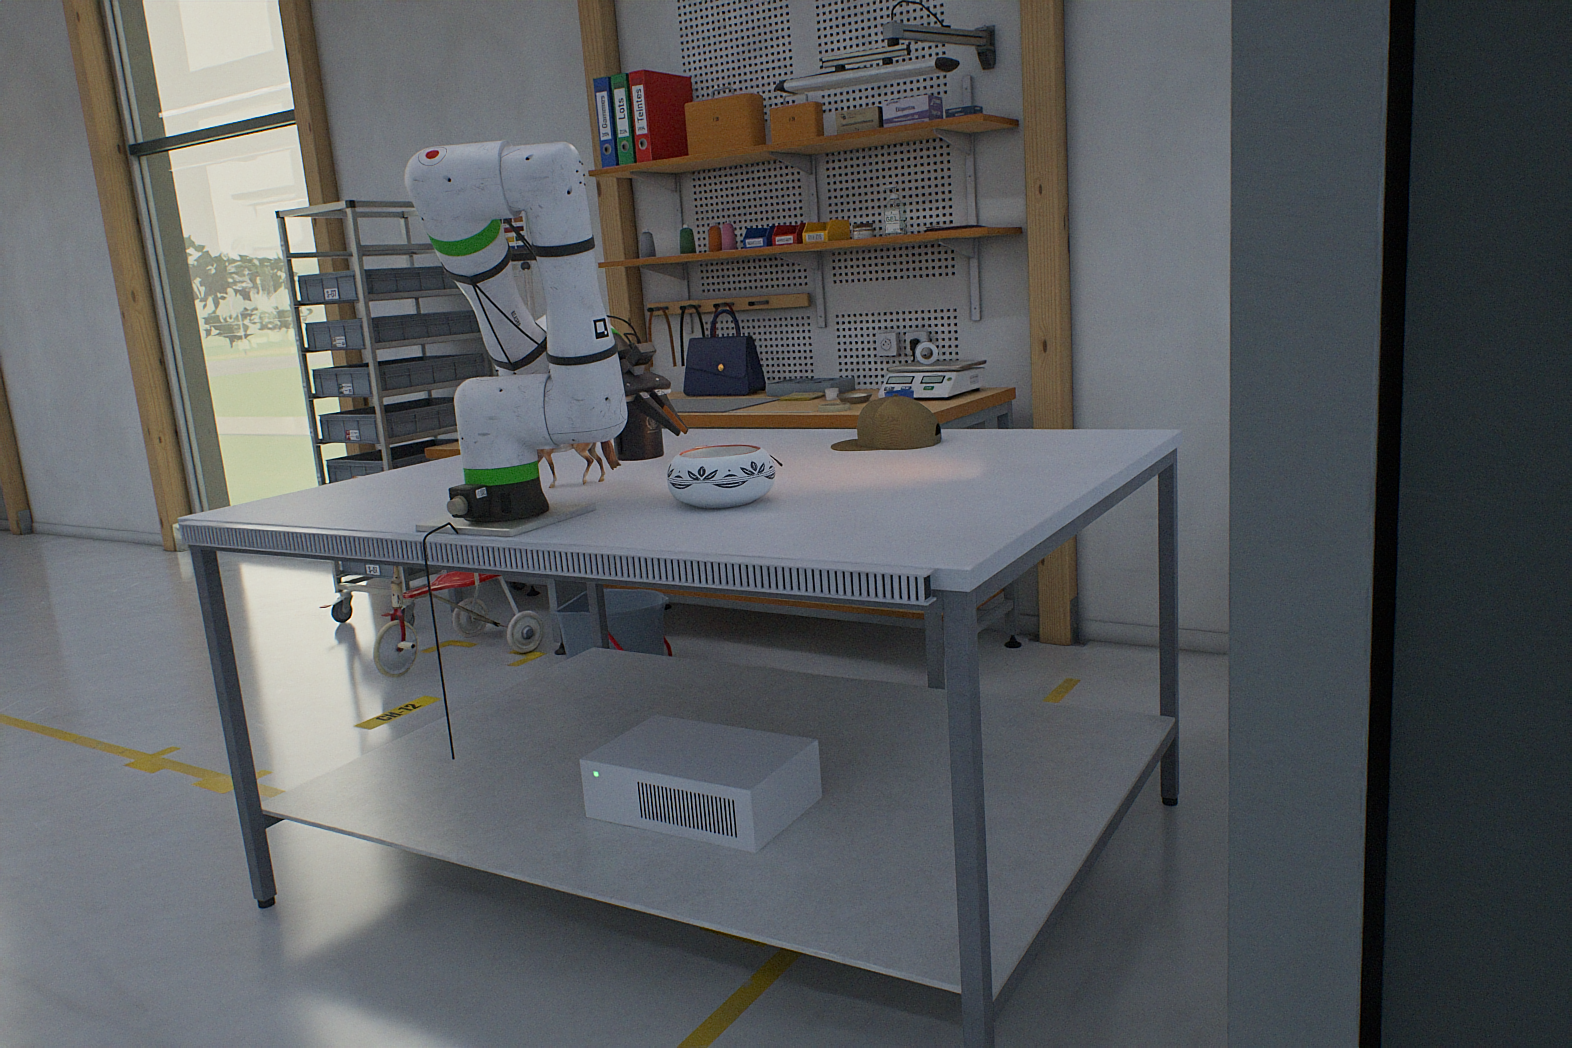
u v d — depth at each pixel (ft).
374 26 17.473
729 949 7.844
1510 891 3.851
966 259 13.399
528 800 8.573
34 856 10.007
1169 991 7.057
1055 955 7.506
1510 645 3.699
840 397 12.507
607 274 15.767
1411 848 3.985
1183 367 12.393
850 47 13.613
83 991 7.915
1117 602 13.323
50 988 7.980
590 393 6.795
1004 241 13.121
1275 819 3.875
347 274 15.296
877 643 14.028
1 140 23.486
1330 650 3.671
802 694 10.323
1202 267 12.082
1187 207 12.035
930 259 13.629
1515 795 3.782
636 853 7.649
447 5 16.644
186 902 9.021
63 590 20.131
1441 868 3.948
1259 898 3.961
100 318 22.977
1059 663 12.875
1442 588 3.766
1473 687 3.780
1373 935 4.627
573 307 6.621
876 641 14.107
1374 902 4.596
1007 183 12.963
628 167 14.348
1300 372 3.546
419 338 16.033
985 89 12.870
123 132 21.571
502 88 16.440
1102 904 8.053
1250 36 3.424
